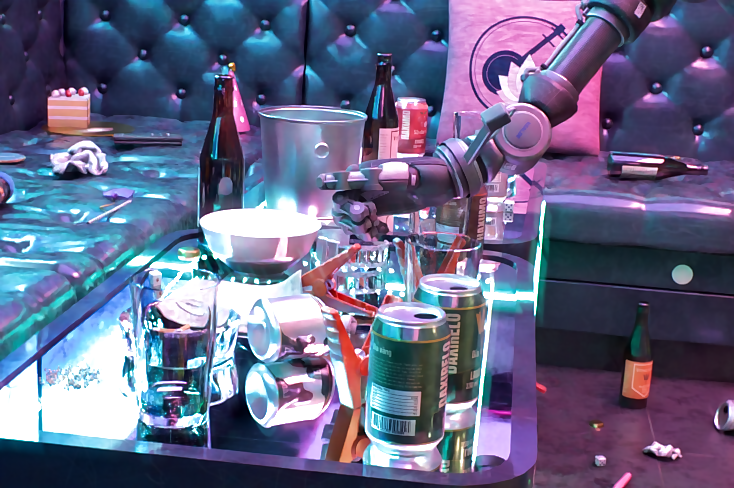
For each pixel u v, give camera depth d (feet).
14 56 10.124
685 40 10.321
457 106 10.162
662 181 9.145
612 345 9.052
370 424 3.230
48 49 10.811
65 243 6.476
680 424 8.116
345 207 4.086
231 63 10.441
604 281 8.783
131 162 8.812
